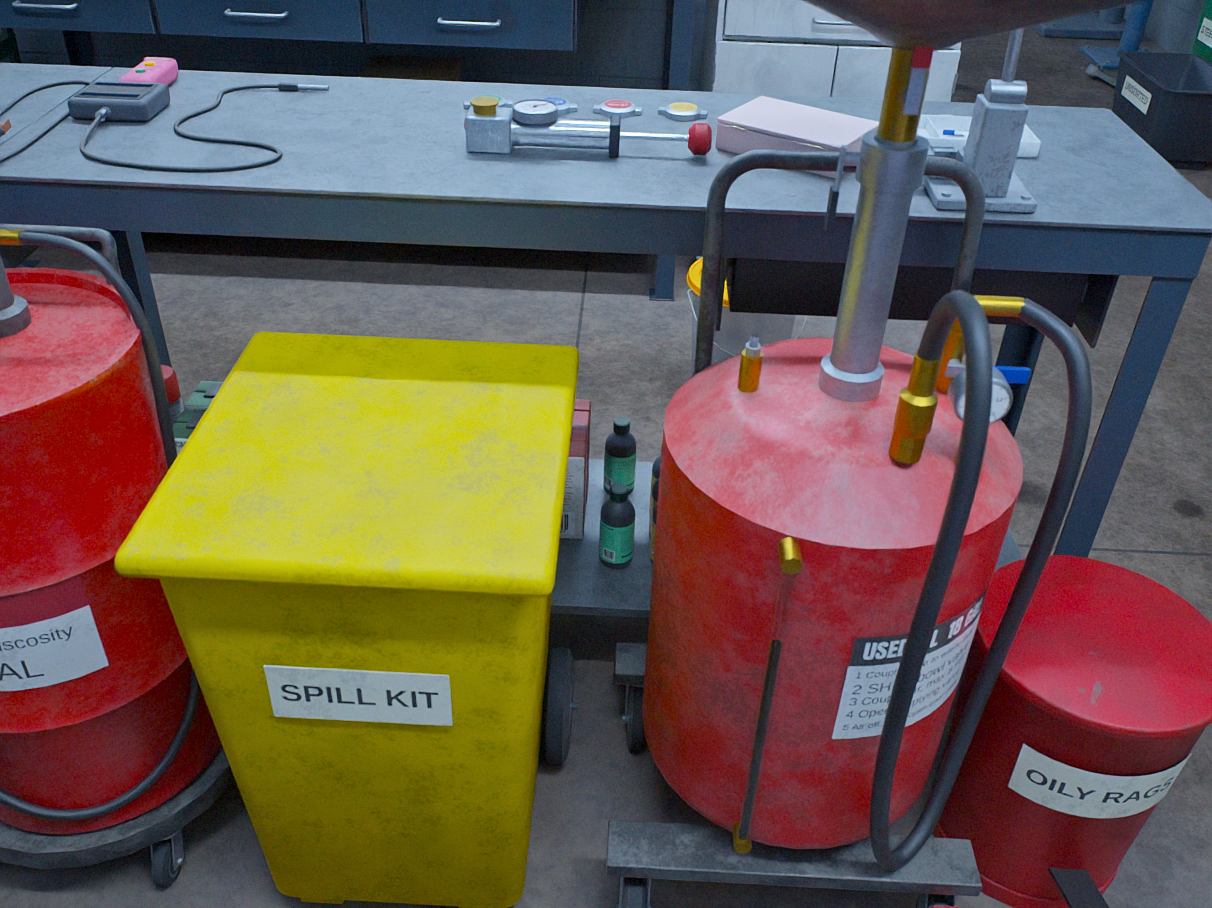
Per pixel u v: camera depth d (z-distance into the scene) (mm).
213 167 1336
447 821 1323
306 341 1381
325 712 1196
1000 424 1229
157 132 1450
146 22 2616
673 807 1635
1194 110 3809
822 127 1416
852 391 1150
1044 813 1391
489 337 2805
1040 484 2342
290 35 2619
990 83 1247
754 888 1528
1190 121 3837
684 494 1165
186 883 1510
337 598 1089
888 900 1519
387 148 1425
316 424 1227
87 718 1321
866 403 1157
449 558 1045
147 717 1388
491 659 1136
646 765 1698
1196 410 2609
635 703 1675
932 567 996
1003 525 1137
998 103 1250
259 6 2583
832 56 2729
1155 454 2449
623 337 2825
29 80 1620
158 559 1035
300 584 1041
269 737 1236
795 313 1486
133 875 1517
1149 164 1456
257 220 1334
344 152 1408
